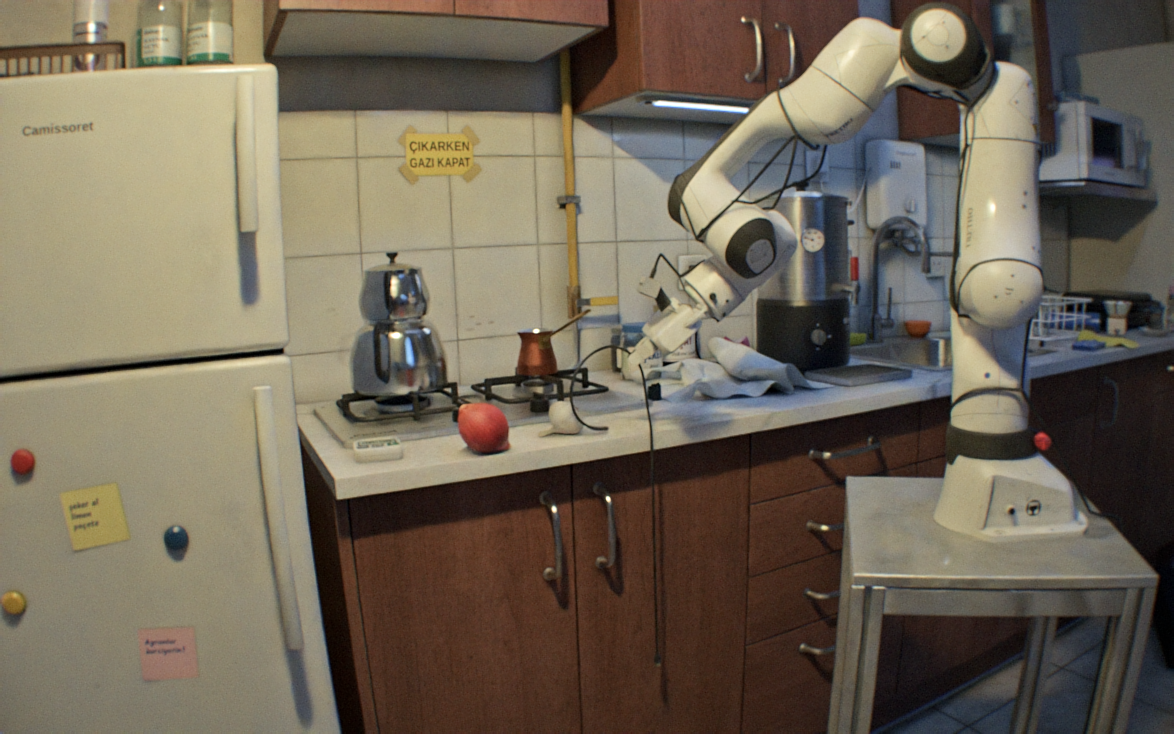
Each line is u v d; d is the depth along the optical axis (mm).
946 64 905
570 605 1290
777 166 2075
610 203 1874
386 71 1616
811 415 1414
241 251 941
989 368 987
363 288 1386
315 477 1270
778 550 1474
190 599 958
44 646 875
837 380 1594
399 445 1153
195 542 954
